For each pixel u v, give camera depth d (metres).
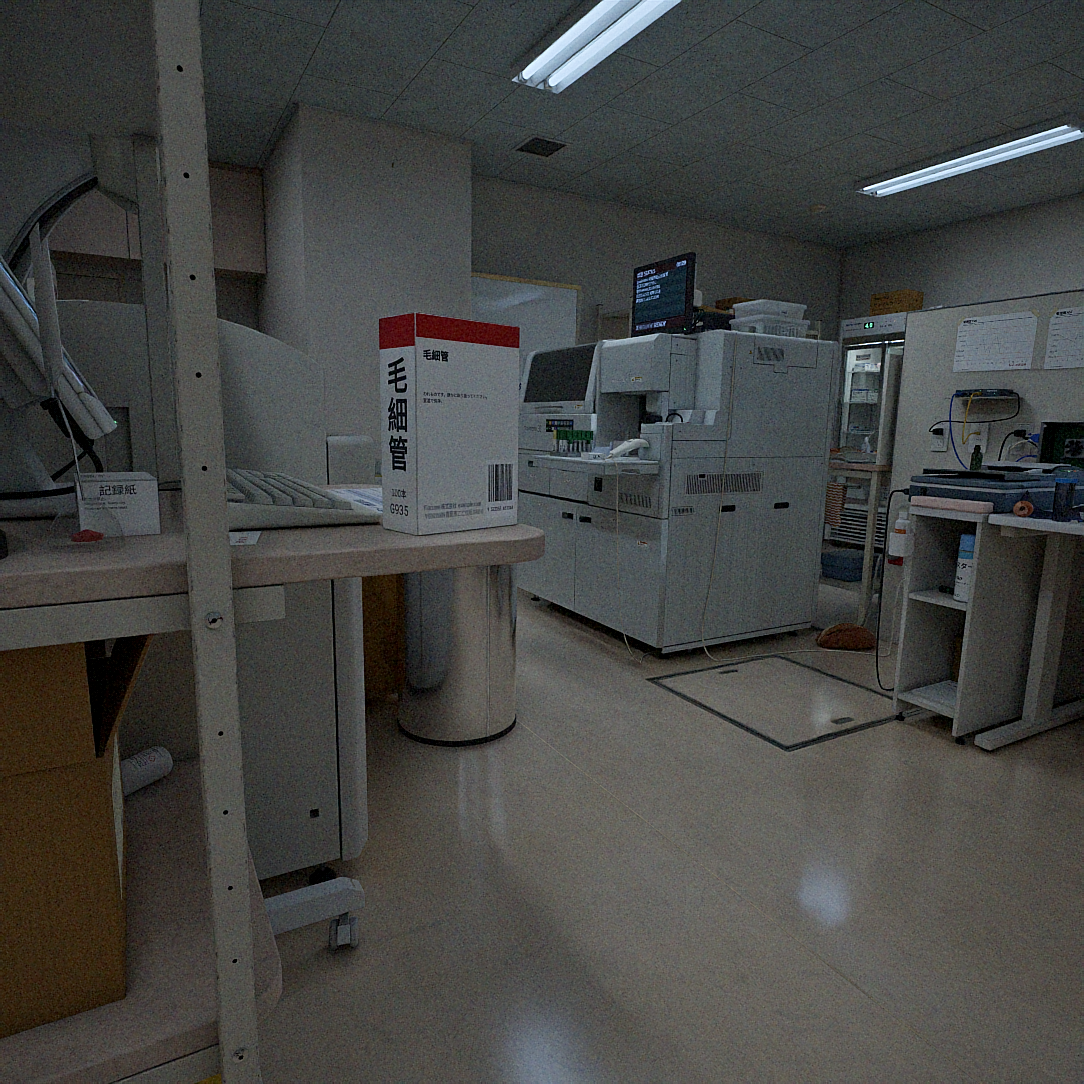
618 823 1.747
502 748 2.139
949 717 2.429
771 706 2.497
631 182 4.733
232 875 0.560
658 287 3.020
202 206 0.480
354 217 3.837
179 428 0.496
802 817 1.789
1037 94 3.399
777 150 4.142
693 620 2.961
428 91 3.480
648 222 5.331
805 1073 1.079
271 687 1.358
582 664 2.899
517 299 4.657
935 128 3.802
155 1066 0.584
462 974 1.261
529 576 3.788
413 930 1.368
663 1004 1.203
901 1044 1.133
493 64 3.206
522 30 2.924
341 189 3.784
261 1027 1.144
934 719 2.410
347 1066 1.077
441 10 2.792
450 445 0.679
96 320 1.134
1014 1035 1.154
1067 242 4.869
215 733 0.537
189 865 0.806
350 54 3.141
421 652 2.117
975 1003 1.217
